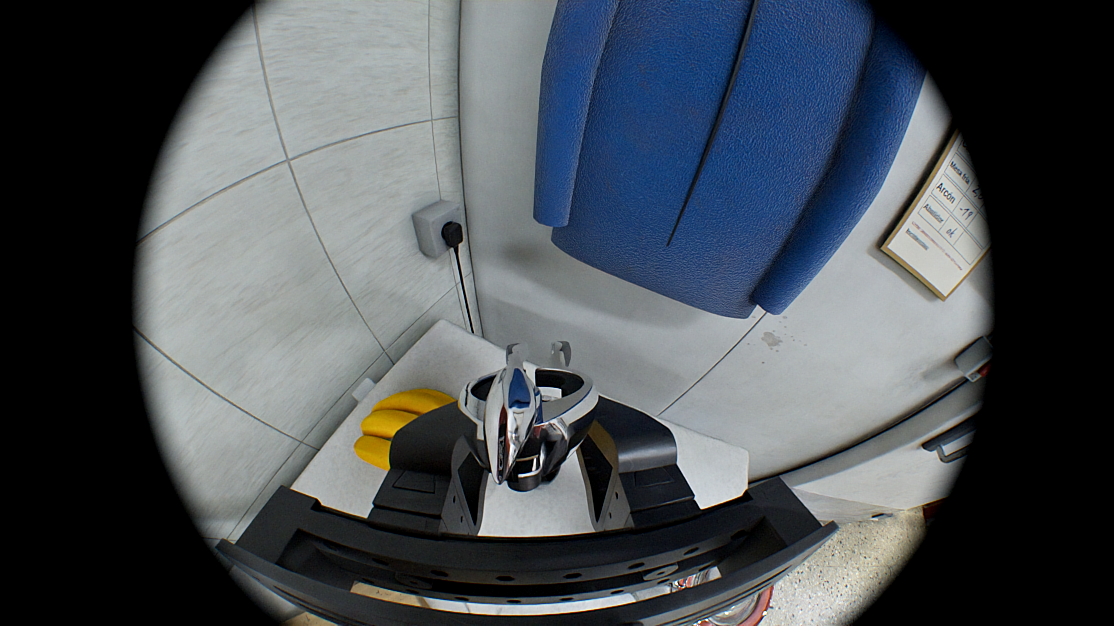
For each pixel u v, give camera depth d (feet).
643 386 2.288
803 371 1.411
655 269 1.131
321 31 0.424
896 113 0.303
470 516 0.218
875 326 0.959
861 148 0.445
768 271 0.933
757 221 0.810
